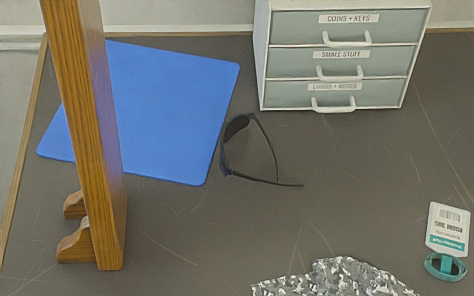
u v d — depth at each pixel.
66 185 1.179
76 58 0.740
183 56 1.402
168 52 1.409
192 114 1.294
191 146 1.240
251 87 1.353
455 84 1.376
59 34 0.715
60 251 1.052
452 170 1.228
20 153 1.223
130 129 1.264
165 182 1.189
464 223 1.149
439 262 1.101
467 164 1.238
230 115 1.301
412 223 1.149
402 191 1.192
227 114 1.302
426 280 1.079
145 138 1.250
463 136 1.283
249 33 1.463
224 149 1.243
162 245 1.104
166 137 1.253
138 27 1.466
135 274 1.068
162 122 1.278
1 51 1.508
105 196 0.926
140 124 1.273
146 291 1.050
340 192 1.186
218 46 1.433
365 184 1.200
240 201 1.166
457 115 1.319
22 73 1.558
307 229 1.133
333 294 1.034
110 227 0.981
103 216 0.960
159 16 1.456
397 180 1.208
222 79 1.360
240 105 1.319
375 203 1.173
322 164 1.227
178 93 1.330
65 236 1.111
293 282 1.058
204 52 1.419
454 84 1.376
